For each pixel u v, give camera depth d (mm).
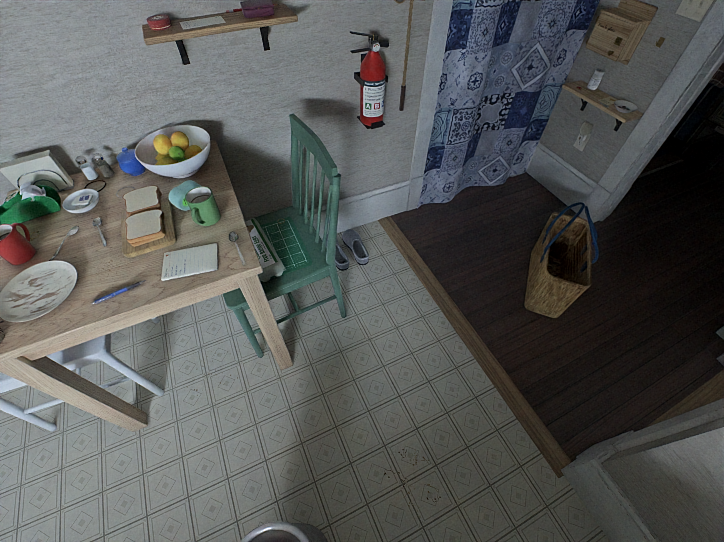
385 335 1655
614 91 1757
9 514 1185
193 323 1684
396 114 1651
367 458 1326
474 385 1507
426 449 1347
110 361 1165
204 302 1760
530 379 1524
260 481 1273
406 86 1561
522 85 1779
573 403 1459
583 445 1356
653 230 2115
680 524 896
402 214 2177
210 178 1195
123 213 1058
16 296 876
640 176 2459
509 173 2326
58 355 1094
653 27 1506
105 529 1170
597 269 1916
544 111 2011
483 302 1775
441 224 2125
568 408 1446
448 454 1337
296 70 1303
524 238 2059
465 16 1372
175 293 897
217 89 1232
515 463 1317
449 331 1670
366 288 1823
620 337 1654
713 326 1693
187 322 1687
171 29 974
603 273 1899
